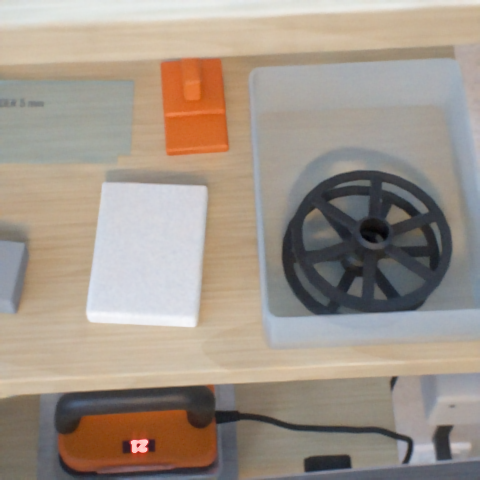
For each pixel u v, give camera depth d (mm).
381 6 367
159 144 721
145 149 719
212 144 712
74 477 1054
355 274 663
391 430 1098
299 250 651
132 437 1040
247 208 698
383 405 1109
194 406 992
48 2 369
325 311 652
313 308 654
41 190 706
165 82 728
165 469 1050
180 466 1043
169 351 655
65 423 1014
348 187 691
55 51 378
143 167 713
